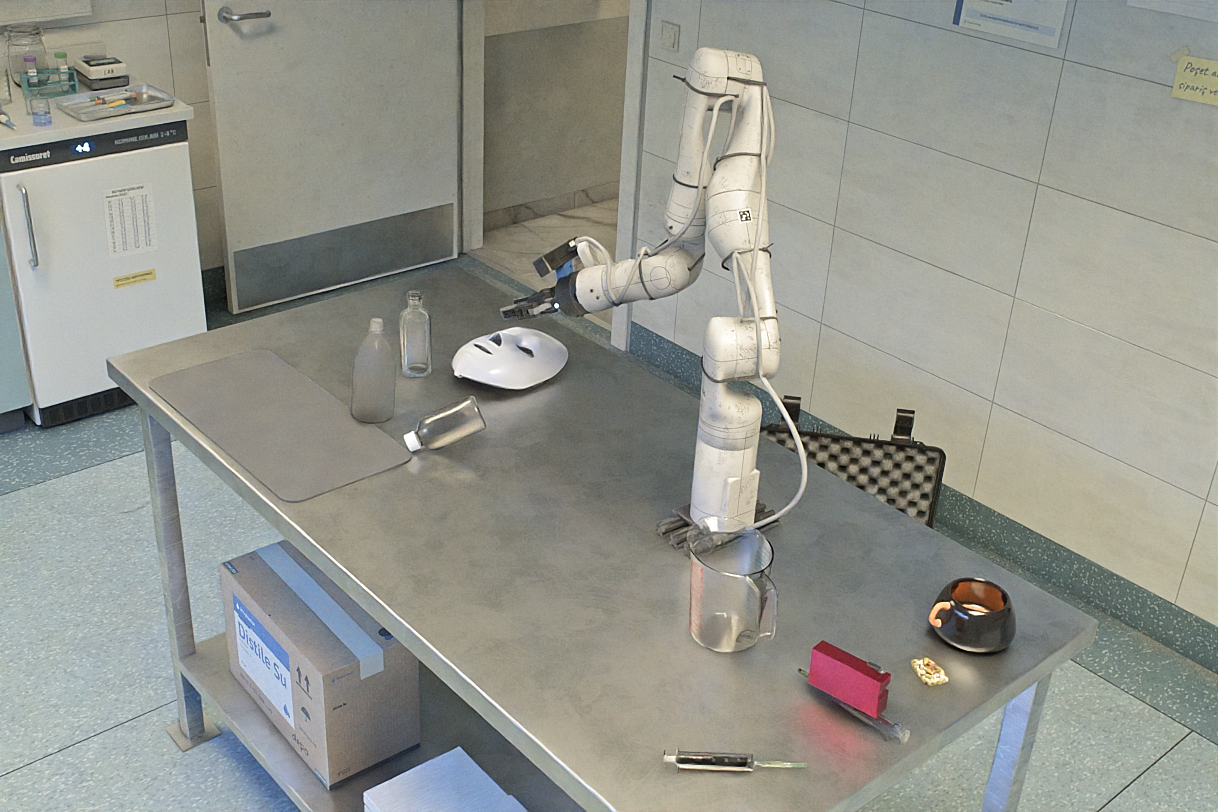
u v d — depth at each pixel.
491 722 1.749
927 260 3.617
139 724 2.964
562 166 5.796
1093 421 3.365
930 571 2.037
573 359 2.607
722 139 4.074
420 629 1.857
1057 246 3.305
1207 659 3.300
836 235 3.836
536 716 1.714
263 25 4.449
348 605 2.570
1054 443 3.470
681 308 4.431
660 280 2.162
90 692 3.047
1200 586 3.265
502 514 2.119
